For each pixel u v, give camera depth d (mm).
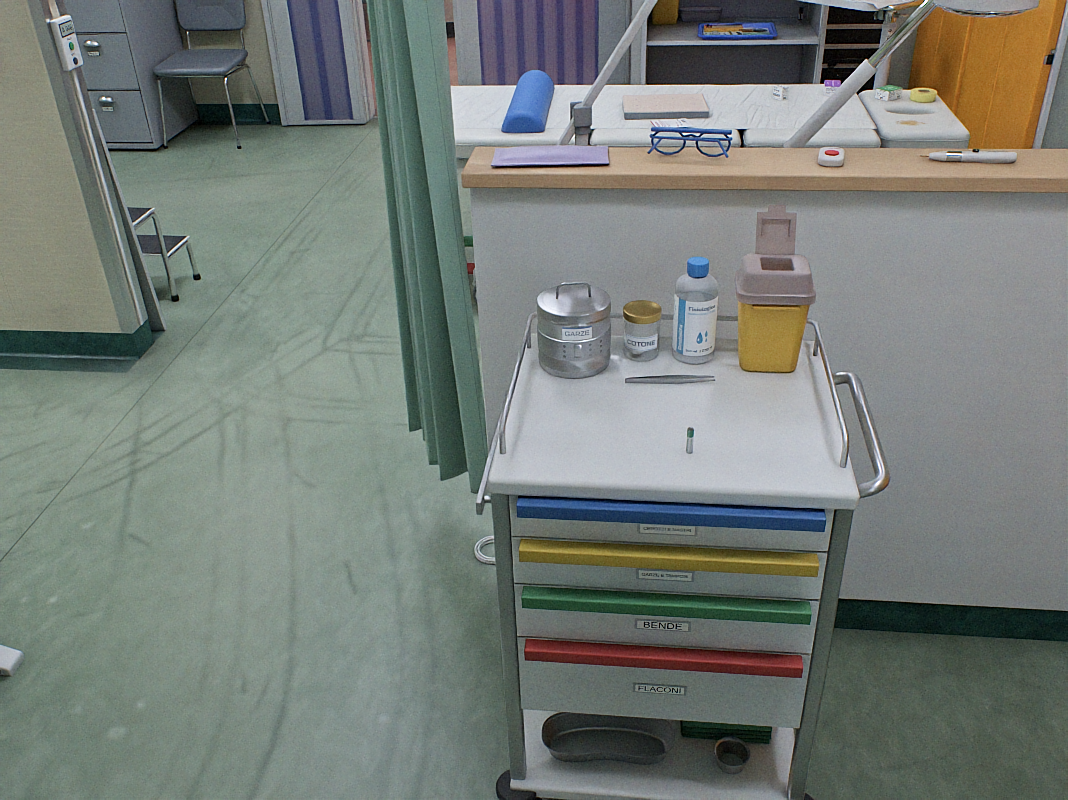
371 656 2326
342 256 4349
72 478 2982
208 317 3880
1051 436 2007
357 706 2200
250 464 3013
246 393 3374
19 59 3065
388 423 3184
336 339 3687
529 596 1535
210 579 2574
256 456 3049
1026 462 2045
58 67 3063
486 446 2331
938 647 2291
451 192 2013
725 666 1562
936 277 1857
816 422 1538
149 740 2139
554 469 1455
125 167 5514
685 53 5696
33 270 3463
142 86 5546
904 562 2218
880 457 1486
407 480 2916
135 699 2238
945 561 2204
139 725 2175
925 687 2192
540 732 1919
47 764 2094
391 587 2526
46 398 3390
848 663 2259
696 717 1668
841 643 2312
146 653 2358
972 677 2212
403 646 2350
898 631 2335
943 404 1997
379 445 3078
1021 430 2007
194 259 4139
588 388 1648
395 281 2413
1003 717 2116
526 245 1920
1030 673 2216
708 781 1813
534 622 1596
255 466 3003
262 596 2513
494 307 1999
